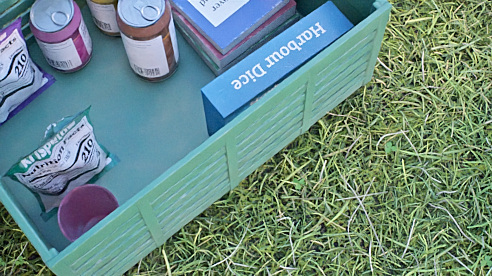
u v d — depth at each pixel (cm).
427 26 111.4
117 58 109.1
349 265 99.7
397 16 111.9
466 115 104.4
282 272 99.5
